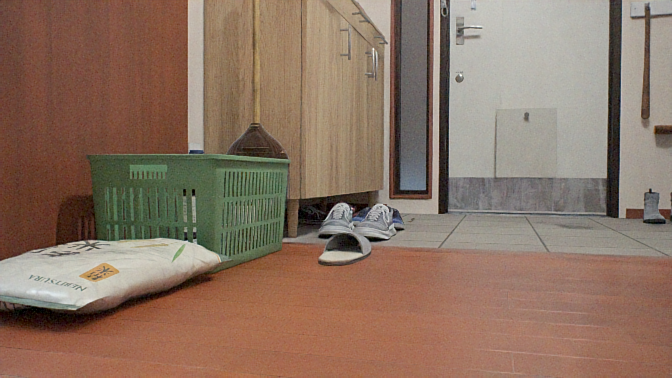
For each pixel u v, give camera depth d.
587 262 1.397
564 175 3.026
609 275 1.214
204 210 1.191
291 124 1.865
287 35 1.862
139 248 1.001
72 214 1.296
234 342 0.716
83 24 1.323
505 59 3.093
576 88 3.001
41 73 1.203
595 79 2.976
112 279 0.852
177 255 1.029
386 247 1.637
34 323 0.800
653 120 2.841
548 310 0.896
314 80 1.927
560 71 3.020
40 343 0.706
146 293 0.943
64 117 1.269
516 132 3.001
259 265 1.325
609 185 2.949
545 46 3.037
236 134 1.917
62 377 0.589
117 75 1.443
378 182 2.975
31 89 1.178
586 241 1.847
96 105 1.369
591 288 1.073
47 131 1.221
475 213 3.117
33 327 0.779
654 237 1.978
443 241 1.828
